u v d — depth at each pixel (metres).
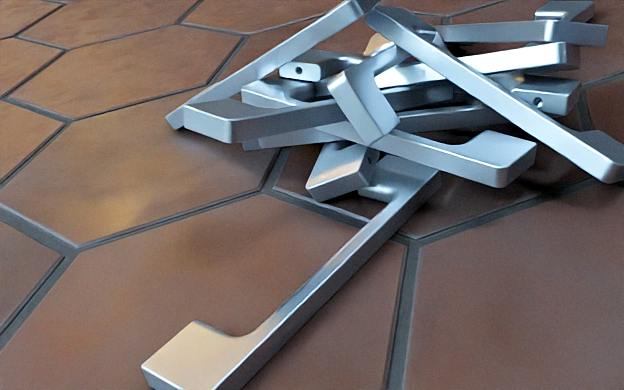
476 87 0.317
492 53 0.326
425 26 0.361
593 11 0.467
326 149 0.341
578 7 0.459
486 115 0.338
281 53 0.353
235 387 0.231
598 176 0.284
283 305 0.252
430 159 0.296
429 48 0.332
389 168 0.324
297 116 0.290
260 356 0.238
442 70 0.329
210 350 0.238
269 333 0.240
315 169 0.331
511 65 0.322
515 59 0.321
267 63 0.360
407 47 0.341
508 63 0.322
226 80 0.377
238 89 0.377
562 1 0.478
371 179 0.318
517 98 0.307
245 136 0.272
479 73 0.320
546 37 0.316
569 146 0.291
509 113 0.308
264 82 0.364
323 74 0.361
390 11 0.359
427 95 0.356
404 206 0.297
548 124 0.296
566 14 0.453
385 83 0.355
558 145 0.294
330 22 0.332
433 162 0.296
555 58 0.312
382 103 0.296
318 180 0.320
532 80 0.328
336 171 0.316
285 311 0.249
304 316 0.254
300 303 0.251
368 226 0.286
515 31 0.340
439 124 0.340
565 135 0.291
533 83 0.322
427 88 0.355
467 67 0.321
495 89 0.311
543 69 0.328
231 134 0.267
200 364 0.233
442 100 0.368
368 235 0.281
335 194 0.318
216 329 0.248
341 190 0.315
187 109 0.282
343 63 0.375
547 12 0.463
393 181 0.313
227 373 0.227
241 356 0.233
